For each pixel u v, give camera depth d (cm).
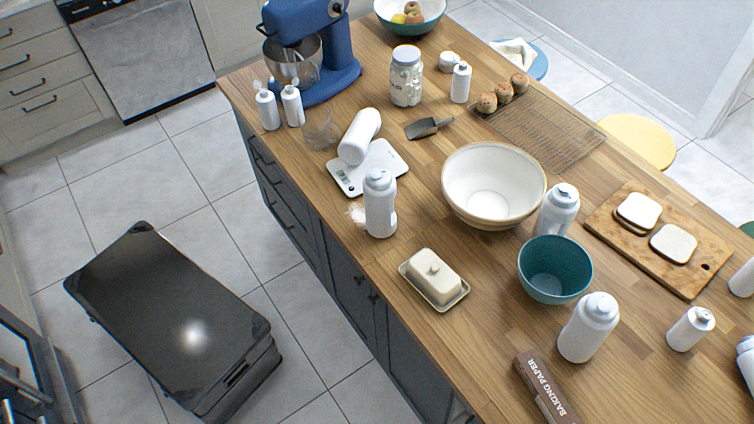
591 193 158.6
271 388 217.5
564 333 123.7
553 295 138.7
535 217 154.0
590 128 175.2
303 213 188.6
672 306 135.6
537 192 146.5
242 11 303.3
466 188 157.6
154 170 292.7
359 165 165.9
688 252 141.6
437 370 139.9
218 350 191.4
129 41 273.8
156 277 210.7
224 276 250.3
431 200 159.0
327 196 161.2
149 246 219.8
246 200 277.7
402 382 189.5
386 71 196.0
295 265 252.8
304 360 224.3
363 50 204.1
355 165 166.0
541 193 143.7
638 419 119.1
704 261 141.2
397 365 182.6
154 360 189.8
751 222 181.5
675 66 287.2
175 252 217.6
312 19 167.9
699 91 282.3
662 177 161.5
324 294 242.9
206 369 187.2
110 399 216.5
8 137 272.0
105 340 232.4
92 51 266.0
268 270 251.6
